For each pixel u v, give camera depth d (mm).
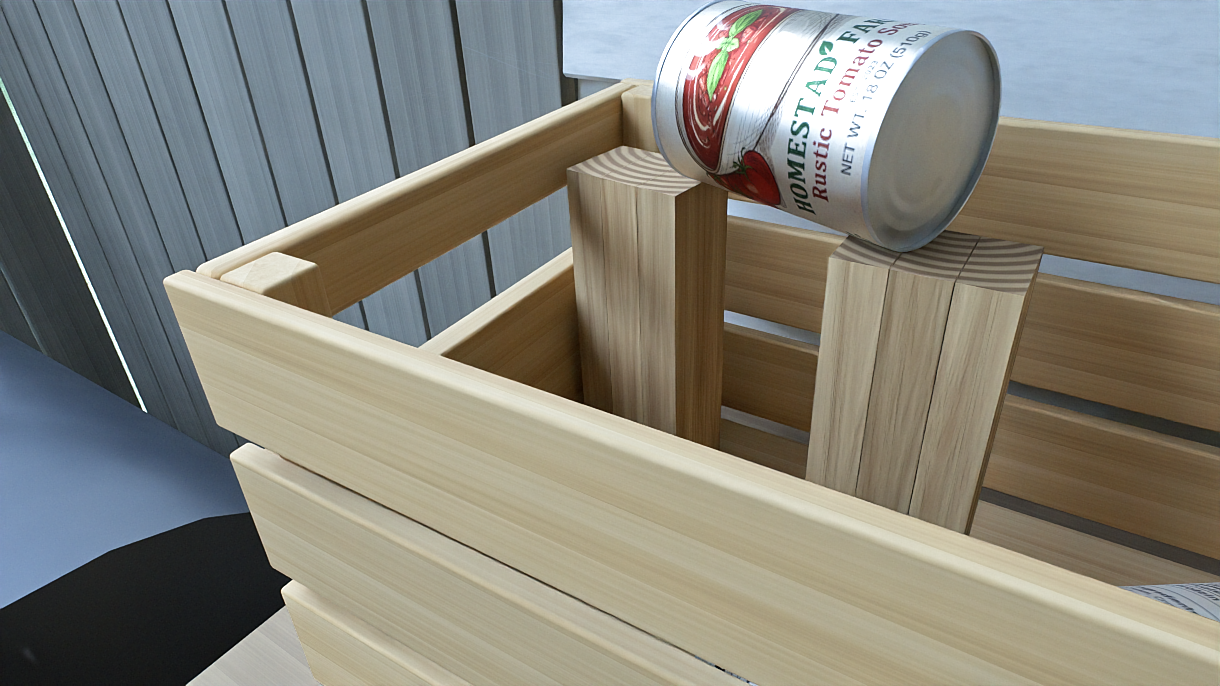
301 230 296
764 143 301
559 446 193
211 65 820
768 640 185
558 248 659
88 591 428
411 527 267
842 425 339
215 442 1310
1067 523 469
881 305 303
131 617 453
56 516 457
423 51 643
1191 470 400
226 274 267
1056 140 364
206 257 1030
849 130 270
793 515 162
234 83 812
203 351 274
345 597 309
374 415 233
